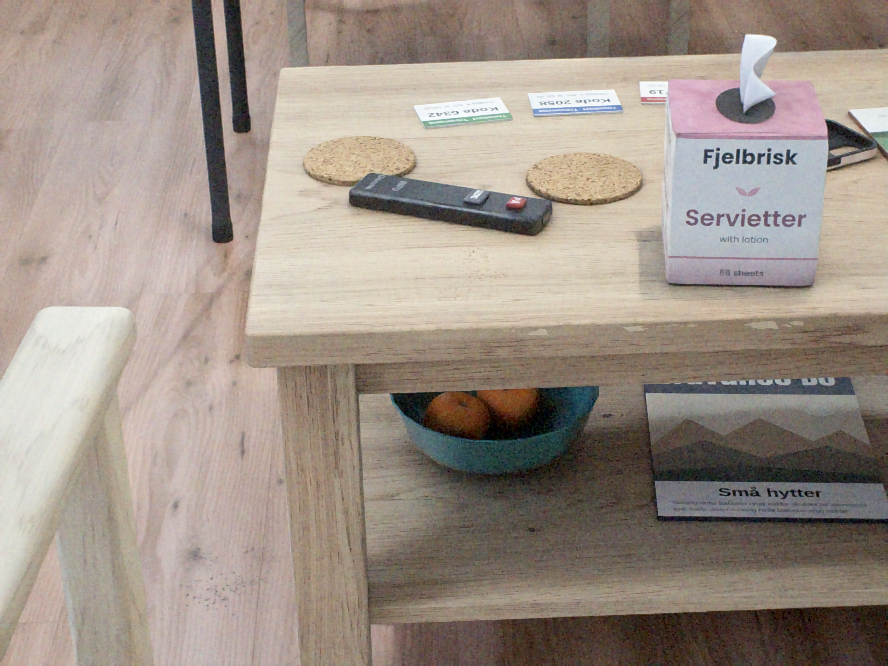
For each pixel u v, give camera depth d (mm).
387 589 1443
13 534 635
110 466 781
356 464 1325
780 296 1277
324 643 1412
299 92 1666
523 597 1430
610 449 1625
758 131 1233
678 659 1569
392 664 1571
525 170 1490
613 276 1311
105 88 2886
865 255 1333
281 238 1381
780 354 1313
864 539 1491
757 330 1256
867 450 1605
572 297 1282
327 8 3233
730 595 1428
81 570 807
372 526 1523
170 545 1740
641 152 1520
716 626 1609
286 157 1526
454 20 3157
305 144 1551
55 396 722
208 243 2353
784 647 1581
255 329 1248
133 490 1828
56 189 2524
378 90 1667
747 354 1312
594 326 1249
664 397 1696
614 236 1372
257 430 1928
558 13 3180
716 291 1286
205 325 2147
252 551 1728
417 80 1688
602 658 1572
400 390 1317
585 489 1567
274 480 1839
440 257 1345
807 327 1256
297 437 1311
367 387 1315
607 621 1619
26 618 1641
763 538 1496
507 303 1276
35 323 781
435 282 1308
